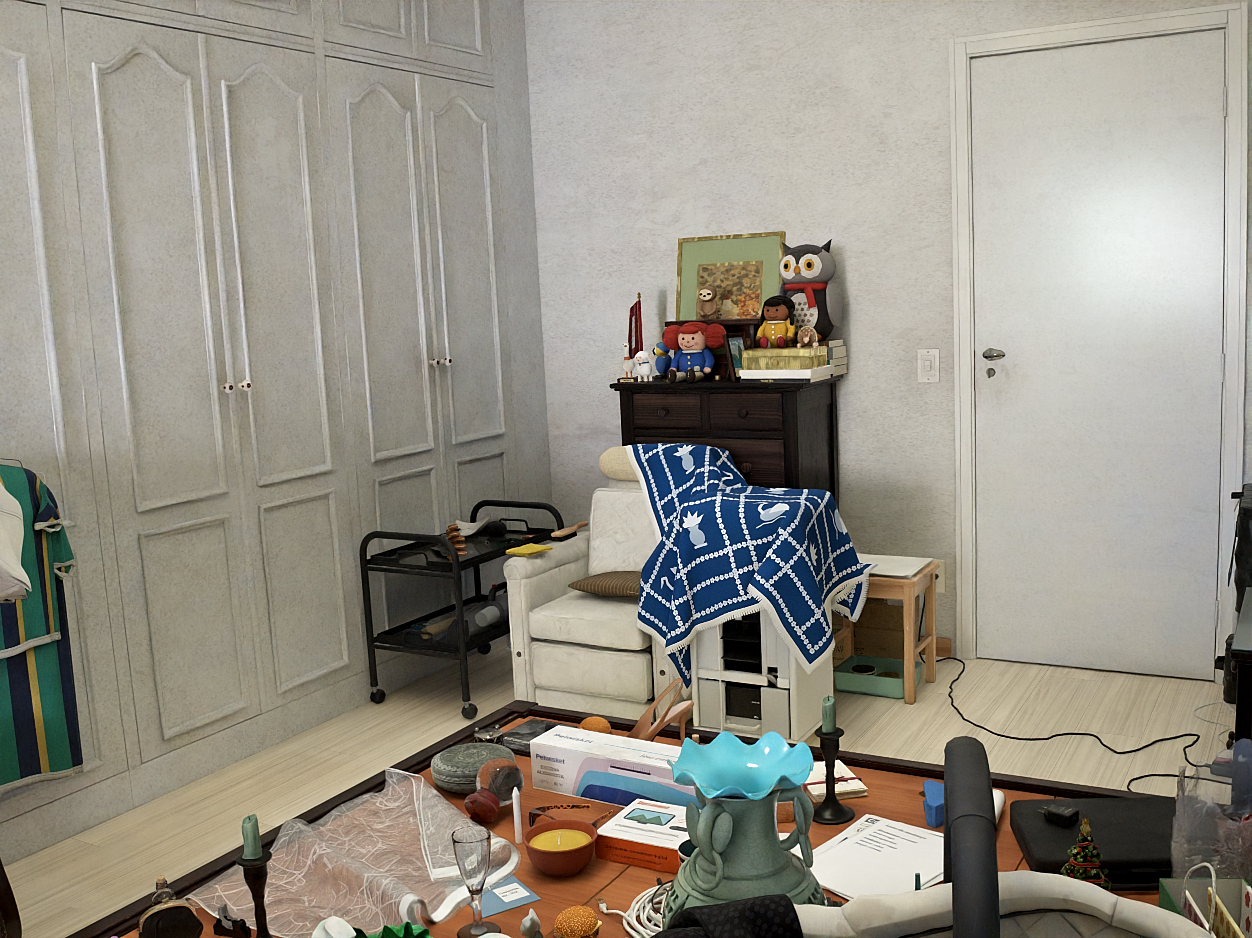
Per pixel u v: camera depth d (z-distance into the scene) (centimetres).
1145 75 383.9
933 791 242.8
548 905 214.5
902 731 375.0
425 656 453.1
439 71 447.9
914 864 221.2
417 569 447.6
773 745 180.3
